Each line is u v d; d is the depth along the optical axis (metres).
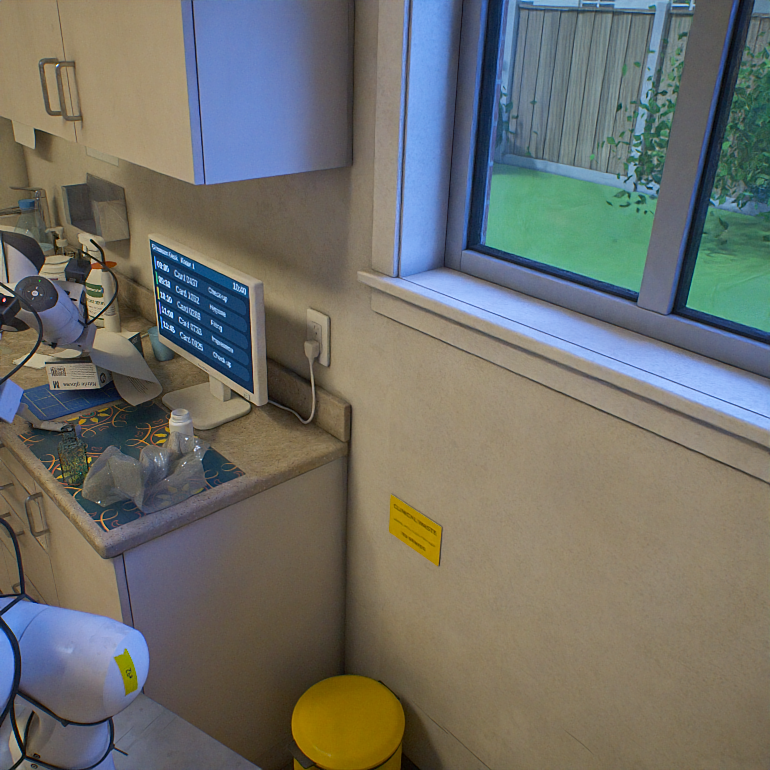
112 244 2.339
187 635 1.556
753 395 1.017
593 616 1.284
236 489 1.496
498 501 1.378
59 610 0.890
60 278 2.170
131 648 0.858
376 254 1.414
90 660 0.832
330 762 1.571
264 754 1.885
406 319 1.406
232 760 1.147
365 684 1.735
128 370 1.728
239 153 1.245
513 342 1.197
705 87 1.018
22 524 1.848
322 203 1.514
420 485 1.535
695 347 1.134
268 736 1.869
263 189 1.652
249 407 1.762
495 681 1.533
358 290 1.506
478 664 1.559
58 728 0.855
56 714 0.843
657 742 1.257
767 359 1.059
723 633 1.103
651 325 1.178
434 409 1.437
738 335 1.095
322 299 1.605
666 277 1.137
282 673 1.818
